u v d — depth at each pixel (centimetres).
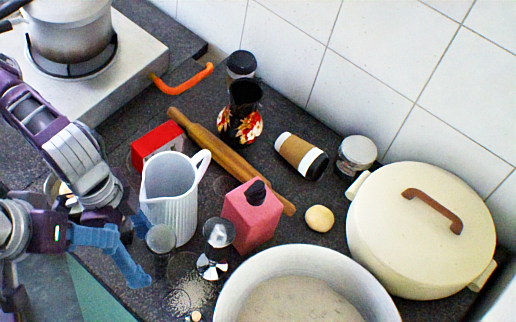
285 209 117.9
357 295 108.9
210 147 124.8
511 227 113.1
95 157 82.5
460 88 102.2
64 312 191.6
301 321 105.6
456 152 111.5
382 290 105.8
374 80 115.2
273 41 129.1
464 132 107.4
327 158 121.7
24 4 113.2
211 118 133.3
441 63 101.9
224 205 110.6
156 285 111.6
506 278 108.3
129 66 128.2
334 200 122.6
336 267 110.0
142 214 100.8
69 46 119.0
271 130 131.9
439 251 102.9
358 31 110.6
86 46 120.5
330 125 132.6
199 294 110.8
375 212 107.4
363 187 111.8
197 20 144.1
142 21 149.4
